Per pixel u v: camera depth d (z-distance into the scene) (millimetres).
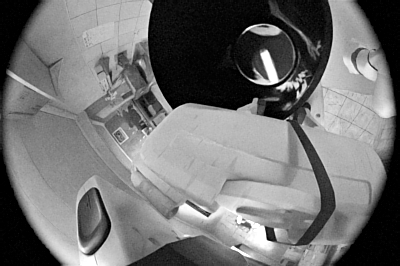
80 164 812
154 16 162
